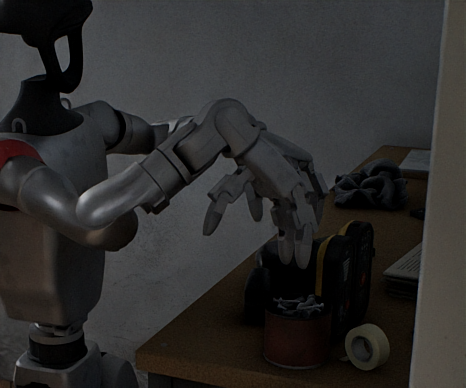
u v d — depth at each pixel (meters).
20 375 1.646
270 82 2.449
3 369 3.194
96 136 1.565
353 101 2.373
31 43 1.469
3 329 3.133
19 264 1.526
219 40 2.470
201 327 1.460
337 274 1.338
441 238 0.495
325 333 1.322
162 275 2.792
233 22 2.438
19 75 2.772
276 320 1.316
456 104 0.469
